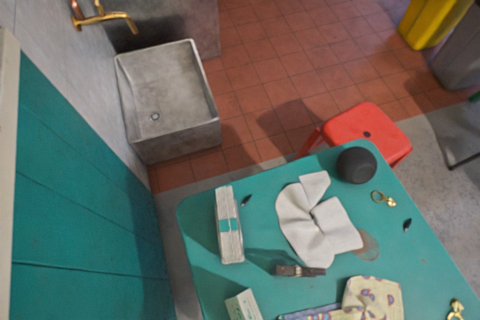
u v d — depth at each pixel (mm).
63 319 455
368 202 701
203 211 689
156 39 1642
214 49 1849
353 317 562
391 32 2026
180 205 696
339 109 1711
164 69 1688
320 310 589
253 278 620
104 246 690
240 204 697
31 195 466
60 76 744
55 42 777
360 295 599
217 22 1674
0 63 483
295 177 731
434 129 1647
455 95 1763
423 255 643
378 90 1780
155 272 1075
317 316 583
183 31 1653
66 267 507
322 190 703
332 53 1928
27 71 569
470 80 1701
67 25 918
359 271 627
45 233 474
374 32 2025
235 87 1788
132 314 739
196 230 668
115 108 1230
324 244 636
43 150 543
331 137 1102
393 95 1762
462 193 1466
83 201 648
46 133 572
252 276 622
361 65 1878
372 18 2095
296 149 1583
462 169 1529
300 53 1927
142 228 1073
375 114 1149
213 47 1832
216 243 654
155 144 1328
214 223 676
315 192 701
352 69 1861
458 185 1486
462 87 1771
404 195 709
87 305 538
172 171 1519
